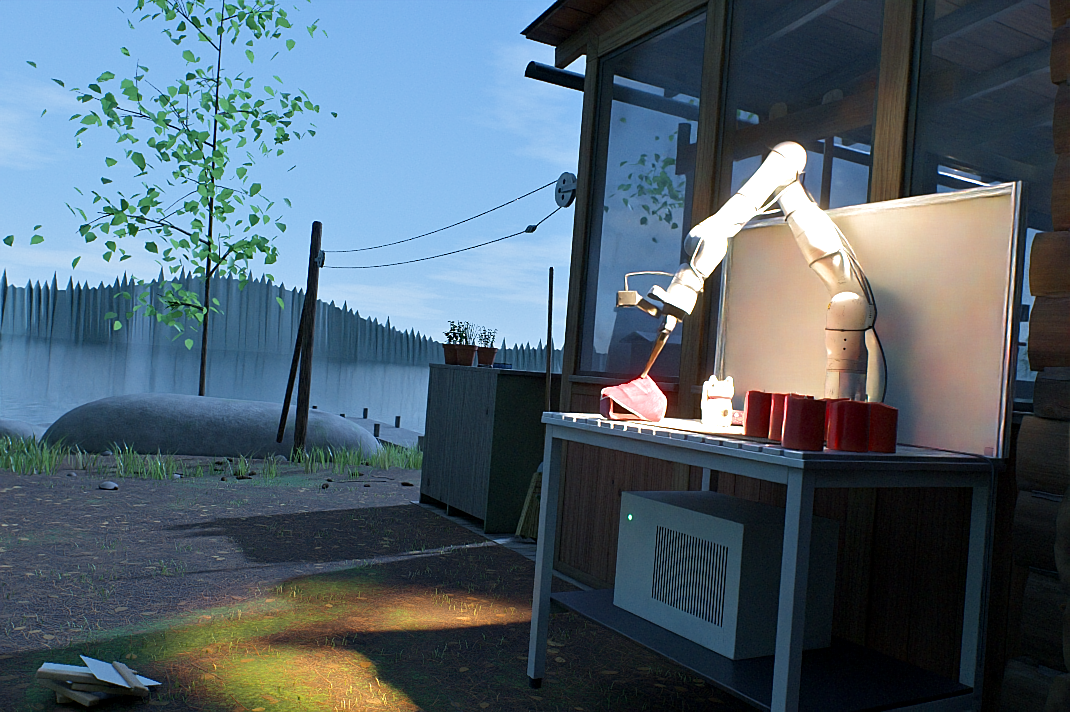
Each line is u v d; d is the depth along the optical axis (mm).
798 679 1526
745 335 2487
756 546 1866
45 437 7865
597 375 3400
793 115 2676
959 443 1900
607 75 3575
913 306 2023
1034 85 4159
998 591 1906
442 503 5010
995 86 3971
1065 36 1661
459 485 4501
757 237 2474
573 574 3422
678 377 2957
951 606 2002
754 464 1616
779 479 1560
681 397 2912
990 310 1861
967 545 1978
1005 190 1830
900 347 2045
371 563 3426
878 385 2090
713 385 2130
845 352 2023
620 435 1963
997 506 1922
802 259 2324
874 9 3497
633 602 2148
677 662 1809
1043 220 5188
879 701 1664
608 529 3239
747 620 1859
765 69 4049
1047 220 5207
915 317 2016
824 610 1980
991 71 3991
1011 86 4175
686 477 2859
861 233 2165
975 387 1878
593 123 3549
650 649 1887
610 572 3208
